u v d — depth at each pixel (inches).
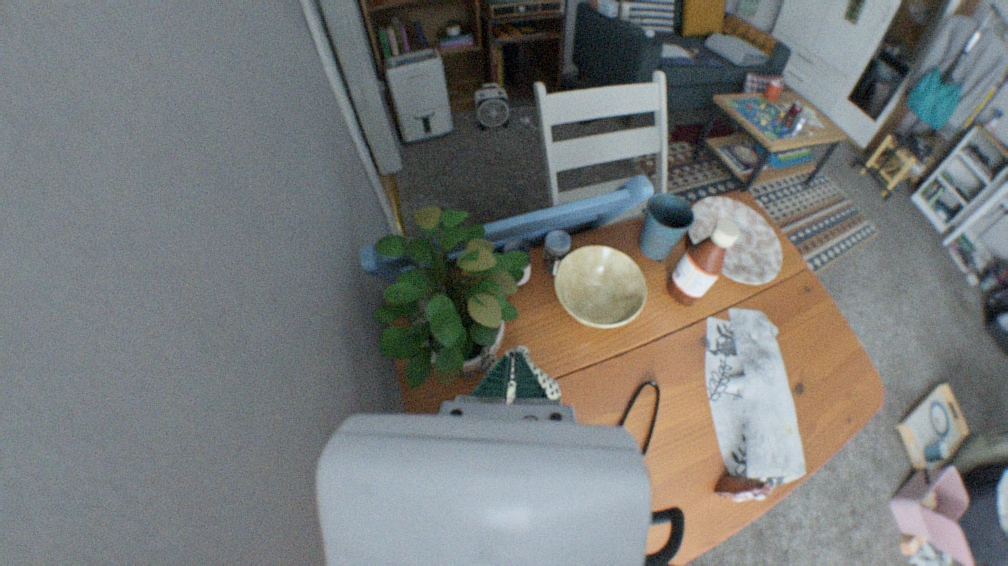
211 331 5.90
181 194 5.68
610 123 79.96
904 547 24.99
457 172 70.88
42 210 2.36
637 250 22.80
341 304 15.00
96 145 3.38
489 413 6.29
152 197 4.76
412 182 69.84
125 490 2.70
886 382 40.77
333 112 21.78
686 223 20.32
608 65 73.18
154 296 4.48
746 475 14.51
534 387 8.25
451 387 18.23
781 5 84.90
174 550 3.00
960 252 53.91
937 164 62.25
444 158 73.74
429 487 2.00
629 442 2.30
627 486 1.97
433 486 2.00
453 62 81.65
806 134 52.16
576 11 76.39
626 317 18.34
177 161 5.62
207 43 6.88
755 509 13.49
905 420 35.13
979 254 51.69
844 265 54.90
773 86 55.88
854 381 16.42
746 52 64.24
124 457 2.91
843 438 14.63
